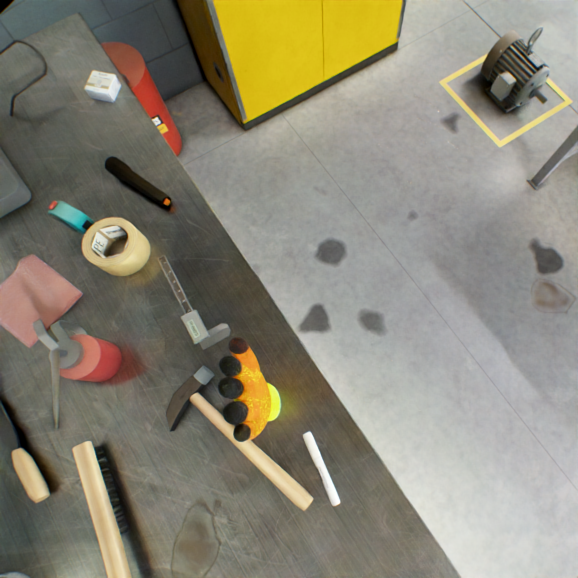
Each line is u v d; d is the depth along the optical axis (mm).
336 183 1788
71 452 614
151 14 1559
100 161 757
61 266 698
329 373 1554
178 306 680
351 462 616
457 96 1928
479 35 2034
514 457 1478
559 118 1900
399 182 1793
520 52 1738
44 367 649
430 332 1604
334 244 1705
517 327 1615
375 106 1907
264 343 665
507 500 1437
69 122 780
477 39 2026
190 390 618
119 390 641
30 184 741
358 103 1911
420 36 2028
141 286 690
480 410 1523
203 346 658
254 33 1457
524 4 2094
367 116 1890
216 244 713
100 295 684
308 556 579
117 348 650
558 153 1594
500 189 1790
